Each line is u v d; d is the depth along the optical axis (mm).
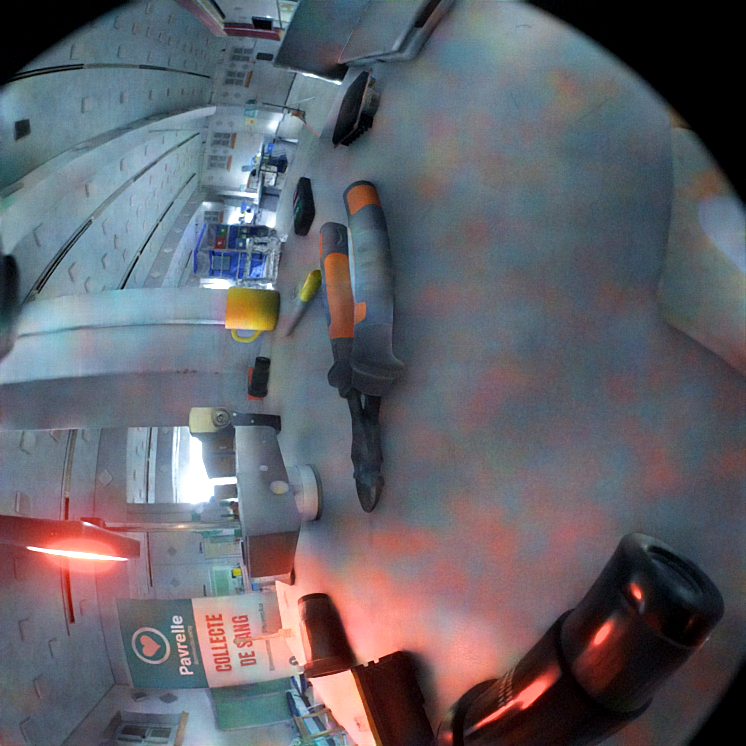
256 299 427
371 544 162
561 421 58
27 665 1216
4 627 1157
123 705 2465
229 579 12926
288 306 377
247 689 3004
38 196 1051
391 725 85
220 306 946
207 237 5003
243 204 10140
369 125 122
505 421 77
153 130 2571
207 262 4551
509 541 73
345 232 151
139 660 987
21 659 1170
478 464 88
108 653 3397
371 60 83
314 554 275
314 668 169
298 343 320
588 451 50
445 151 76
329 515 231
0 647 931
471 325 88
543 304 59
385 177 124
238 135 8608
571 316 51
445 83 54
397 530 136
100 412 888
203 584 8506
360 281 118
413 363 122
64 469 3500
